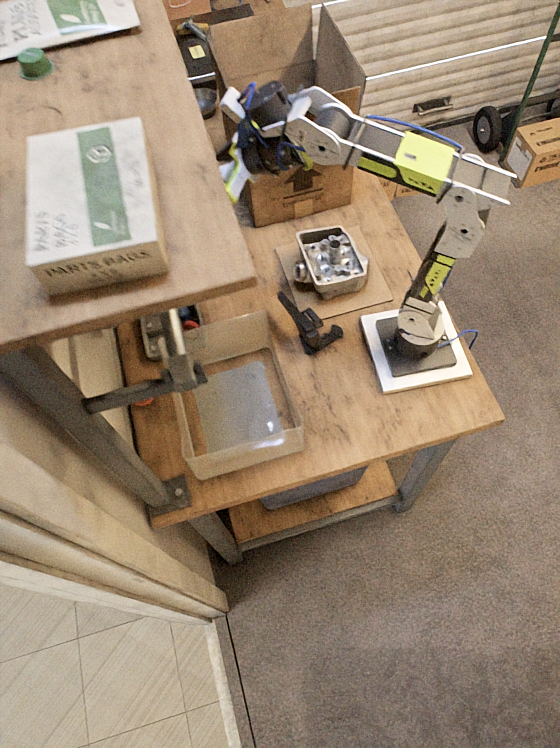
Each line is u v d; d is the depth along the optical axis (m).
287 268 1.301
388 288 1.266
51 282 0.489
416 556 1.840
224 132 1.548
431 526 1.884
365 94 2.533
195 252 0.520
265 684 1.687
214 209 0.544
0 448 0.503
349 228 1.349
